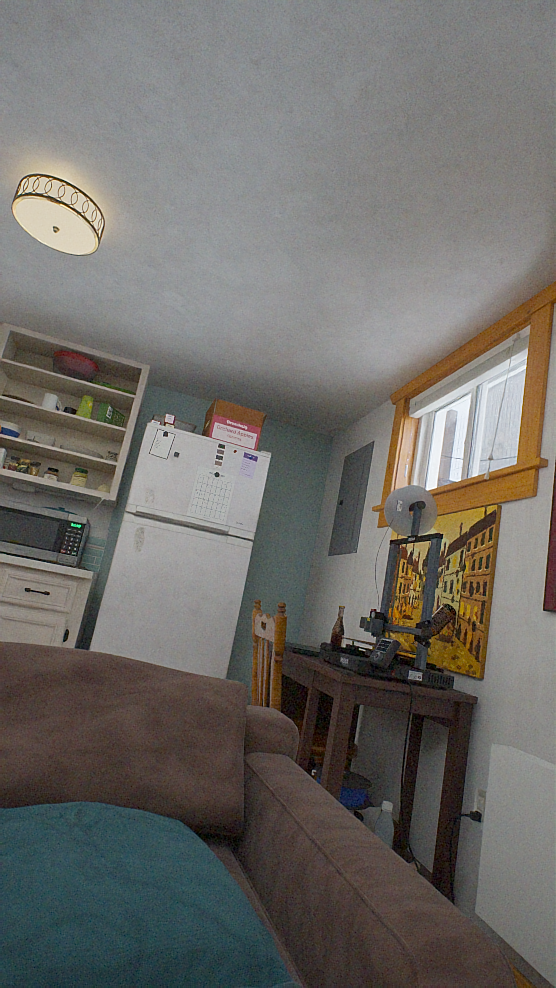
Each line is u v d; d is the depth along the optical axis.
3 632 2.634
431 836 1.877
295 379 3.129
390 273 2.048
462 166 1.533
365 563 2.927
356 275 2.098
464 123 1.406
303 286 2.233
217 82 1.424
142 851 0.740
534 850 1.355
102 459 3.179
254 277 2.236
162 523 2.793
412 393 2.850
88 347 3.231
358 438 3.482
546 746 1.504
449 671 2.001
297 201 1.781
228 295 2.404
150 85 1.470
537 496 1.776
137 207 1.955
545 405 1.845
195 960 0.591
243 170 1.696
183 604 2.759
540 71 1.247
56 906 0.581
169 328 2.812
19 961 0.525
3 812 0.777
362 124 1.464
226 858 1.036
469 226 1.745
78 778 0.974
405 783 1.969
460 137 1.447
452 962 0.616
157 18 1.293
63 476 3.388
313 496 3.862
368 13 1.197
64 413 3.156
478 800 1.695
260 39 1.296
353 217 1.803
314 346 2.707
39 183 1.834
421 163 1.549
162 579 2.748
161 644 2.699
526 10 1.135
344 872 0.791
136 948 0.573
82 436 3.457
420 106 1.383
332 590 3.287
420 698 1.749
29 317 2.996
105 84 1.493
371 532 2.948
